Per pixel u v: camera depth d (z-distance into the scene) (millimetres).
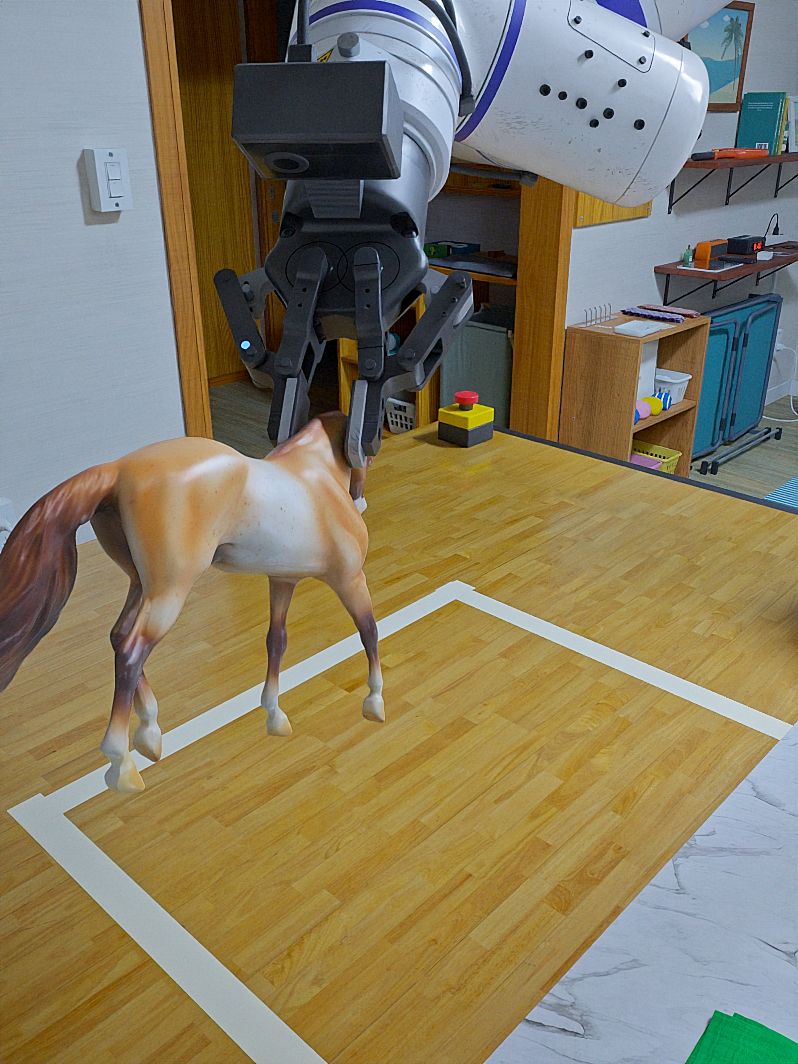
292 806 755
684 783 779
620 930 640
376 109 375
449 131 488
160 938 635
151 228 2032
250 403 4883
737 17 3496
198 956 622
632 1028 572
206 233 4818
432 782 781
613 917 651
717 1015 574
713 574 1125
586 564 1150
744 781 780
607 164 562
